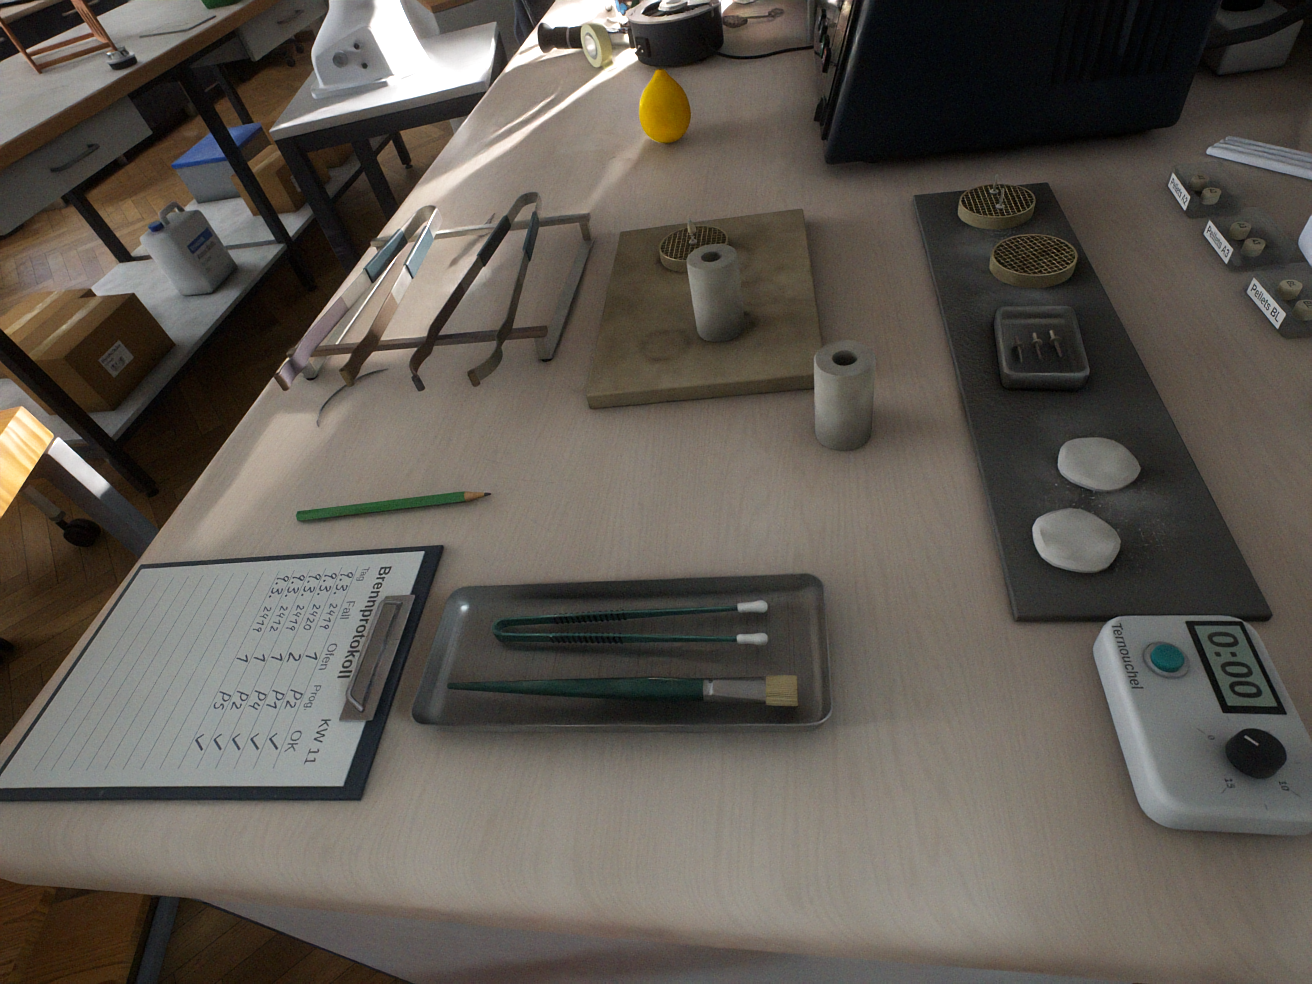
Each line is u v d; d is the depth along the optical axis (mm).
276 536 484
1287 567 347
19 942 1044
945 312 514
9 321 2338
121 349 2112
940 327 514
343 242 1346
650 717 350
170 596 456
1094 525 367
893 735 326
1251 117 640
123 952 1199
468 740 359
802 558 399
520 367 566
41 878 376
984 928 275
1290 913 258
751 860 301
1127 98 610
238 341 2678
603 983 595
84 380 2003
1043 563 364
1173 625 312
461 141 933
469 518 464
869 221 627
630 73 1003
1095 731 311
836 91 650
